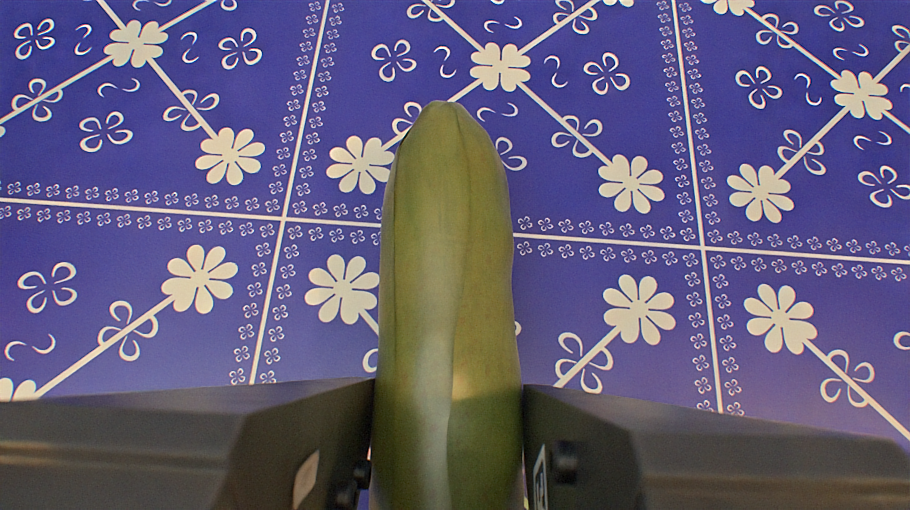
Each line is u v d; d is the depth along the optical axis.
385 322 0.137
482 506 0.121
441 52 0.209
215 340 0.166
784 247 0.183
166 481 0.051
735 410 0.162
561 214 0.185
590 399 0.096
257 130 0.194
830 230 0.185
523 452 0.137
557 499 0.091
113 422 0.054
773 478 0.050
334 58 0.207
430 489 0.121
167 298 0.170
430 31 0.213
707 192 0.190
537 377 0.164
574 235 0.182
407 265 0.138
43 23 0.210
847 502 0.051
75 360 0.163
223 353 0.165
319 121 0.196
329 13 0.215
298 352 0.165
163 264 0.175
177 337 0.166
